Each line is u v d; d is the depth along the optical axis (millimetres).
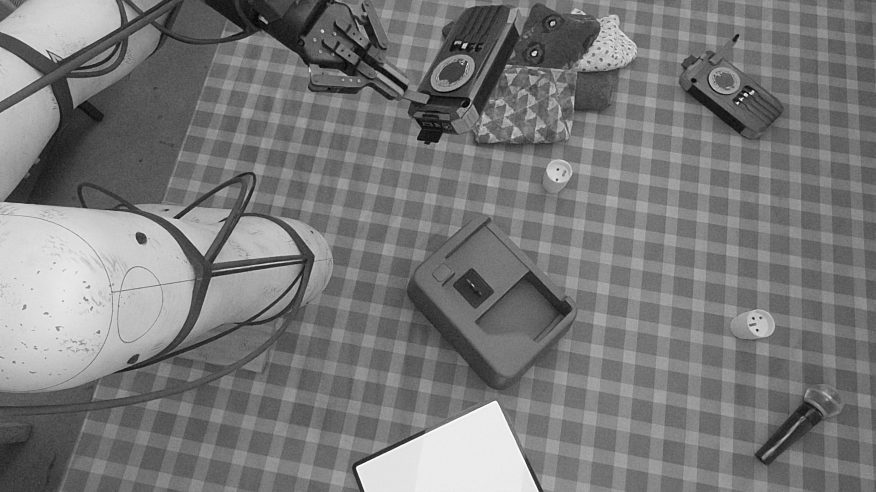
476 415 834
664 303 890
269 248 524
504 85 980
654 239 922
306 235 638
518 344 758
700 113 990
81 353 263
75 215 287
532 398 848
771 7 1056
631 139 976
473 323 768
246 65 1029
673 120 987
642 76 1014
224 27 1054
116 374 865
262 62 1030
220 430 839
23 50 445
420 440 825
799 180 950
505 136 953
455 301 777
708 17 1050
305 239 623
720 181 951
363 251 920
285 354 872
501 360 752
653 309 887
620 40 1021
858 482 809
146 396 330
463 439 824
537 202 943
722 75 973
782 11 1053
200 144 982
